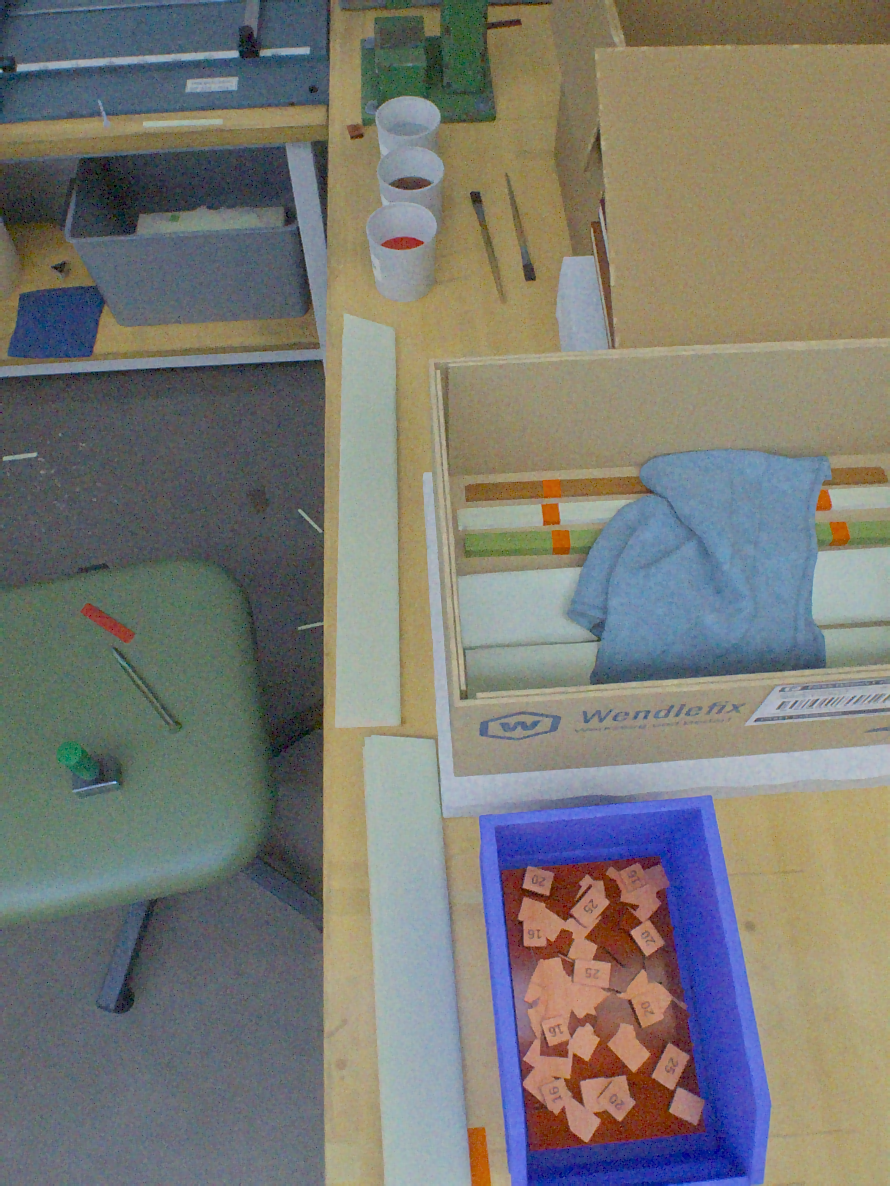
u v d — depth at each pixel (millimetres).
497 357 714
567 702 597
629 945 677
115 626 1181
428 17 1228
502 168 1091
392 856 709
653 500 802
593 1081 638
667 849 729
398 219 974
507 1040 562
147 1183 1349
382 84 1106
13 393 2009
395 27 1120
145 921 1450
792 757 736
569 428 791
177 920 1521
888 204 745
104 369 1846
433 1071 651
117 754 1111
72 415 1981
